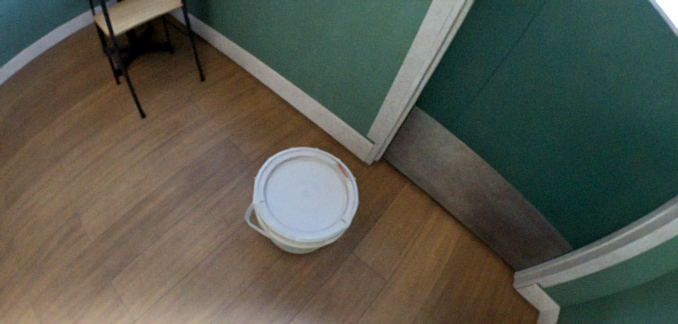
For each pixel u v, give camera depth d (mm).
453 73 712
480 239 1041
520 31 496
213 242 816
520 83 580
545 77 516
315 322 748
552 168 636
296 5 837
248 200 933
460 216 1049
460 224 1075
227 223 866
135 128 974
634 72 311
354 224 974
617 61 337
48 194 681
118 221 748
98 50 1205
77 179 767
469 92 712
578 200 607
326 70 959
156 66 1214
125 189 820
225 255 803
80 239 656
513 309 880
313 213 710
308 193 741
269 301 755
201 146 1009
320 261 869
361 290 839
